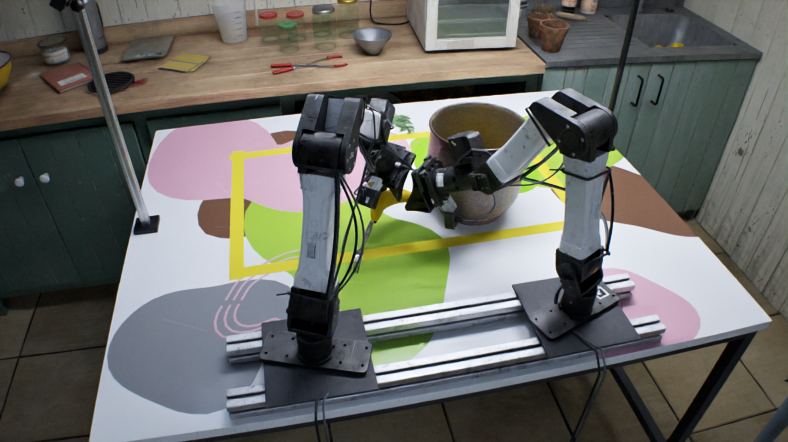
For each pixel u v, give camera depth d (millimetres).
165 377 1041
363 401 1007
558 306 1108
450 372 1014
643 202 1471
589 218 964
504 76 2004
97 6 2032
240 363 1069
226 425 965
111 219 2021
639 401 1680
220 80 1843
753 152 2269
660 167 2422
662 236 1362
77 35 2087
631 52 2057
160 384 1028
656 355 1136
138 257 1301
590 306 1067
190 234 1366
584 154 884
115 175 1912
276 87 1804
